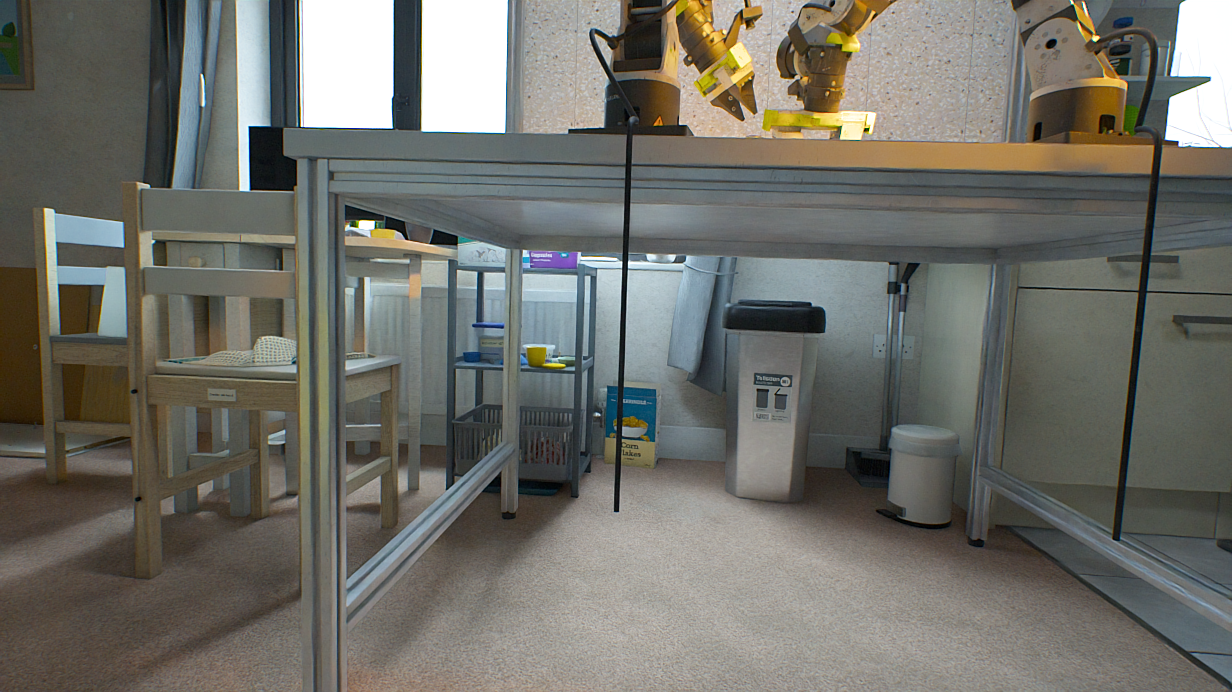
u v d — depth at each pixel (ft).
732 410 6.586
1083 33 2.401
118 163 8.457
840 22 3.190
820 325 6.200
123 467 6.925
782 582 4.696
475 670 3.485
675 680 3.459
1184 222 3.323
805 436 6.455
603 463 7.773
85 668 3.380
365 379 4.906
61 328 8.613
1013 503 6.042
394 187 2.406
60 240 6.254
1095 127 2.341
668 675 3.502
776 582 4.692
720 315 7.428
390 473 5.420
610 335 8.098
